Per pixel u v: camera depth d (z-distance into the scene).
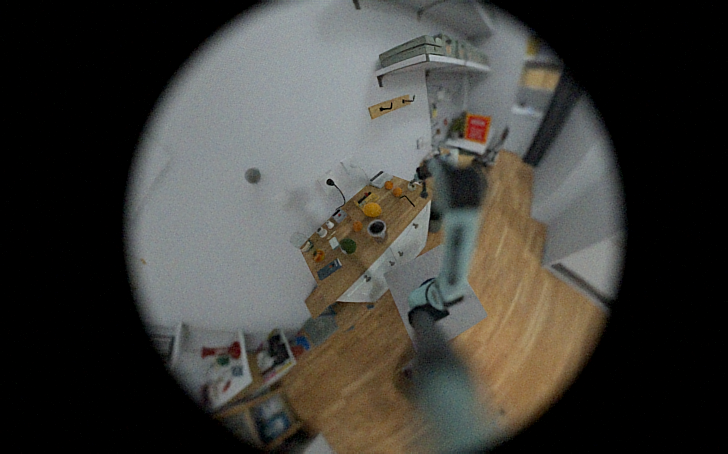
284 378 0.808
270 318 0.762
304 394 0.690
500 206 1.236
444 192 0.130
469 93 1.017
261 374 0.553
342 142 0.559
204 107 0.139
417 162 1.083
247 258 0.481
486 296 0.849
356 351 0.916
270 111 0.289
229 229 0.371
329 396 0.670
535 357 0.387
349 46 0.275
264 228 0.497
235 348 0.422
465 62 0.362
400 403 0.553
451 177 0.123
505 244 1.005
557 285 0.566
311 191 0.591
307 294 0.960
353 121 0.526
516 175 1.370
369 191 0.759
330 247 0.615
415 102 0.678
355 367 0.824
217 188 0.282
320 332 1.046
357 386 0.709
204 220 0.279
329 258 0.580
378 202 0.684
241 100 0.205
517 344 0.519
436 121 0.943
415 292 0.407
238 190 0.346
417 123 0.810
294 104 0.327
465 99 1.072
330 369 0.842
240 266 0.464
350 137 0.569
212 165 0.239
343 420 0.508
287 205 0.528
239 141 0.272
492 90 0.798
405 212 0.595
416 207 0.592
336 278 0.513
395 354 0.828
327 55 0.266
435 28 0.337
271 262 0.598
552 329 0.423
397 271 0.645
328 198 0.683
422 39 0.209
